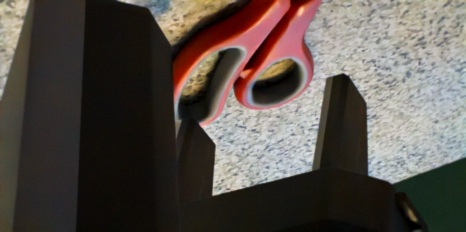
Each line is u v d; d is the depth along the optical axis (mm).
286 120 586
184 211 401
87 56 64
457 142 683
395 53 563
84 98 61
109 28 67
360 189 376
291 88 542
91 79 63
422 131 653
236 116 565
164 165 61
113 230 55
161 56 68
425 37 559
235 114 563
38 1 66
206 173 457
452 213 2090
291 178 384
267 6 472
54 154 57
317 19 512
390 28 540
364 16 523
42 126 59
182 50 492
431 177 2127
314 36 523
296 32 493
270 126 586
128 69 64
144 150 60
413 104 619
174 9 469
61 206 55
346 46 541
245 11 480
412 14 536
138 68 65
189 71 492
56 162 57
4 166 64
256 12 476
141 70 65
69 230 54
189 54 487
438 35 561
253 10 477
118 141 60
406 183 2128
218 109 528
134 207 57
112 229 55
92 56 64
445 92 619
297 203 376
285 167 634
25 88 61
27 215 54
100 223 55
